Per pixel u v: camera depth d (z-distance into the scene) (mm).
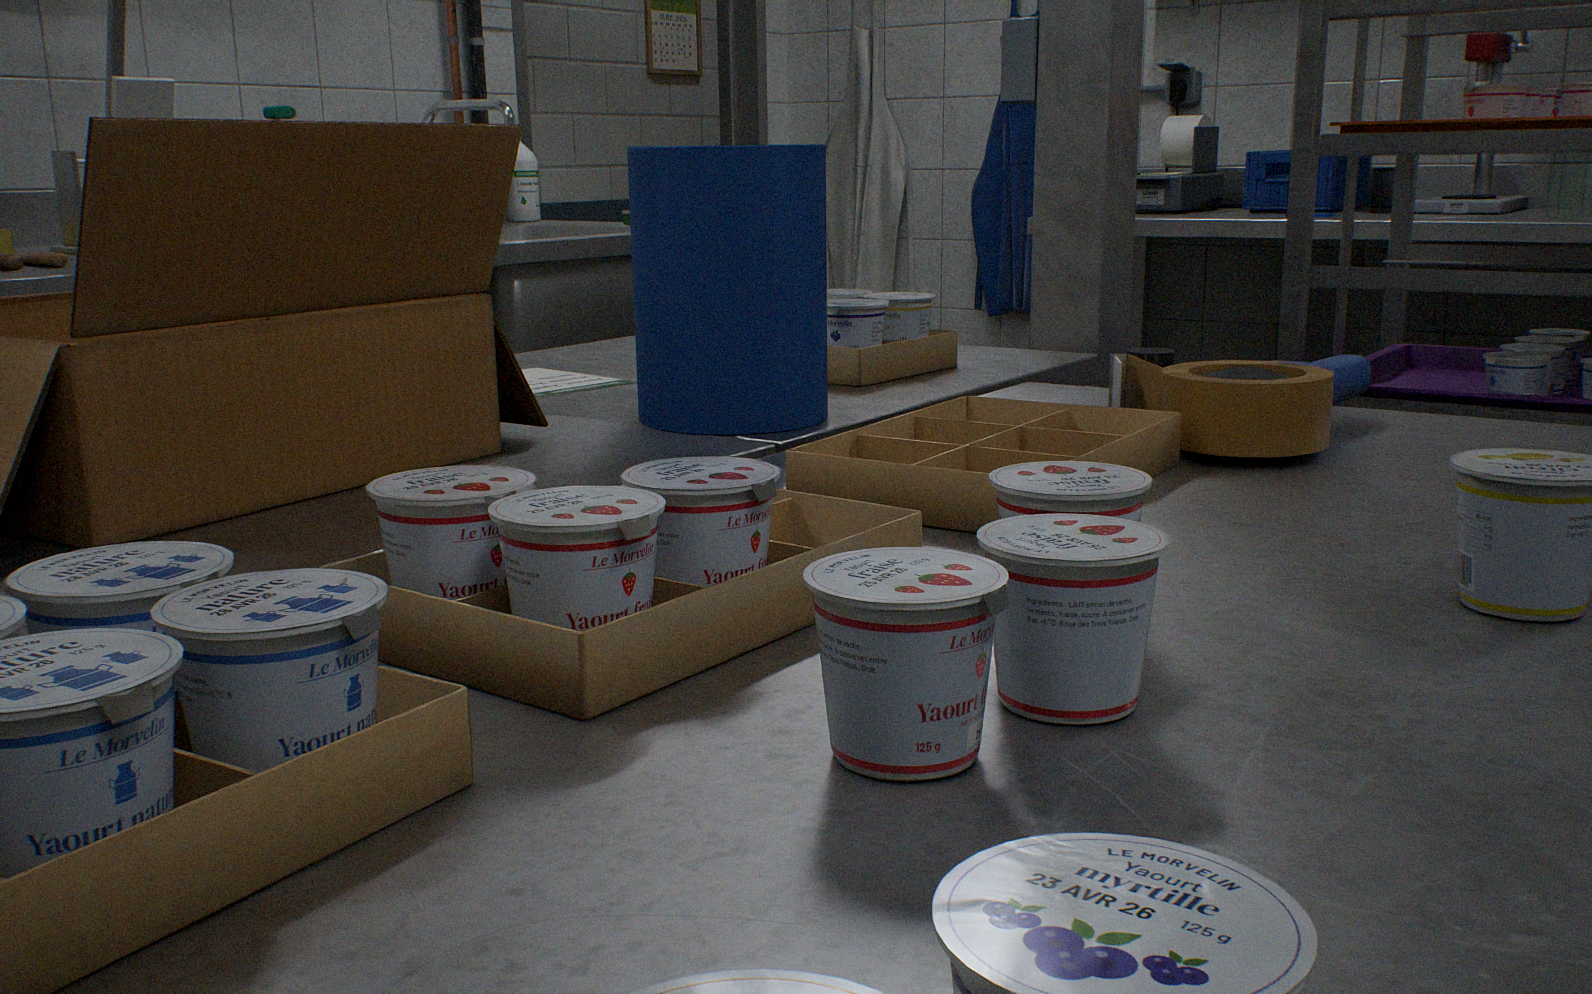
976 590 492
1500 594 667
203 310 848
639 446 1086
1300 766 516
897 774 503
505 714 571
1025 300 4254
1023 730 549
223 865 425
